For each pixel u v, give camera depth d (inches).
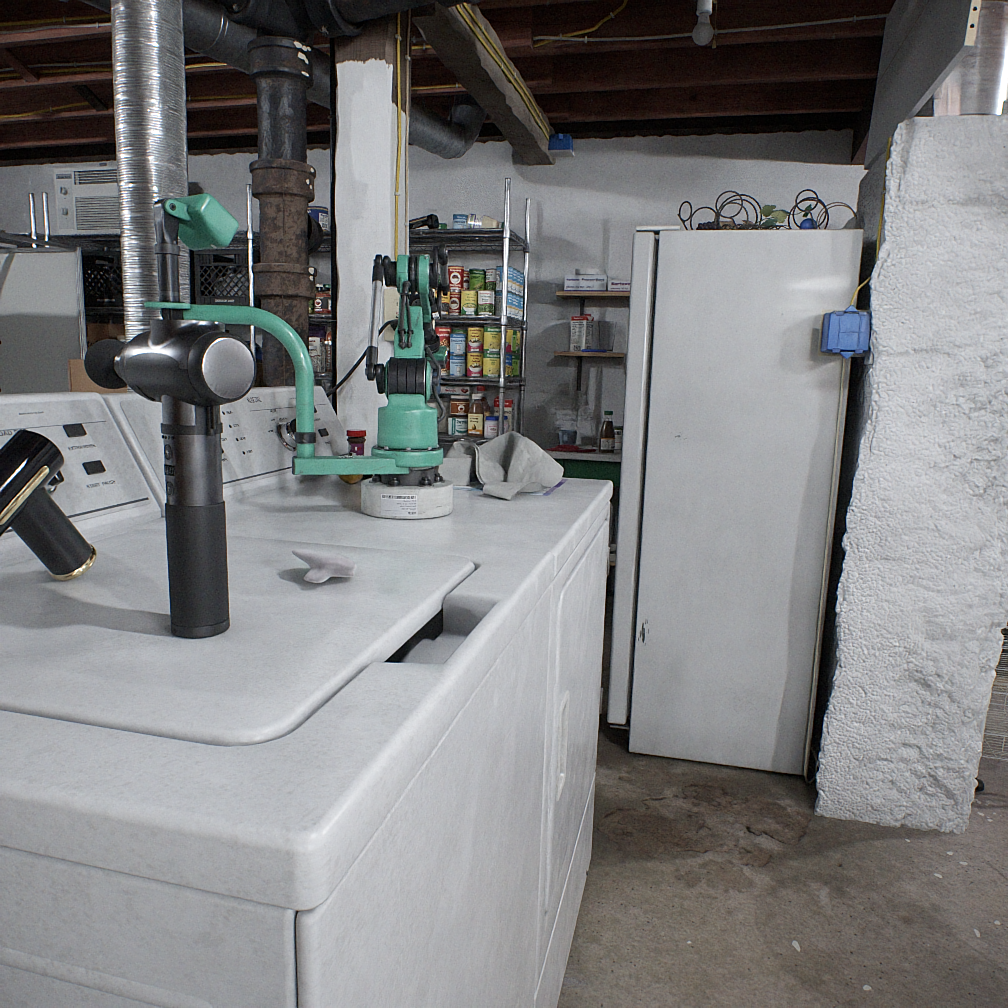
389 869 19.15
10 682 21.17
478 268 144.78
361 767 17.59
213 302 152.76
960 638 75.44
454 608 31.07
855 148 134.44
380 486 46.72
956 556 73.97
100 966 16.70
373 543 39.38
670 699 90.19
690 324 82.89
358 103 72.89
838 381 80.32
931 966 60.51
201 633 24.82
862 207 89.46
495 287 144.80
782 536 84.21
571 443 152.17
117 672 22.02
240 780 16.88
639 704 91.19
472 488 58.58
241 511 47.51
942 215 69.56
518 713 33.55
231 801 16.06
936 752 77.45
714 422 83.96
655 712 90.88
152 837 15.59
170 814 15.63
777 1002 56.77
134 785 16.53
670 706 90.33
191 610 24.62
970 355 71.15
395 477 46.98
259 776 17.07
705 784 87.19
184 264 55.18
